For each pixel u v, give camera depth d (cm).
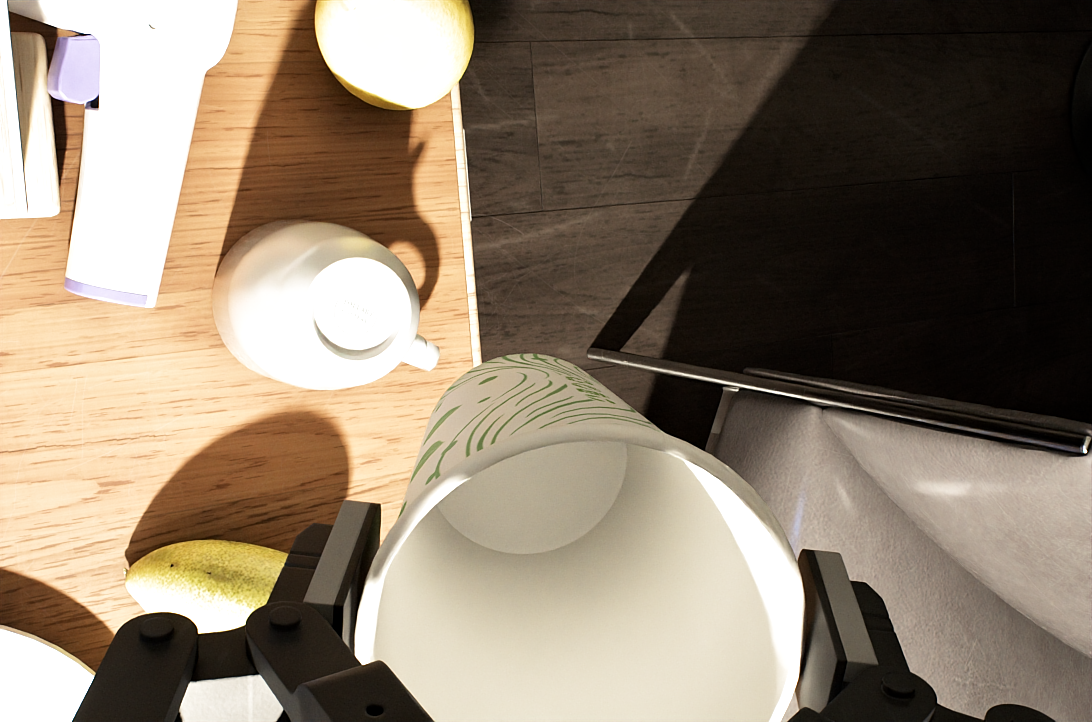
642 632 26.9
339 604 19.5
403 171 55.5
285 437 54.5
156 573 49.9
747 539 22.9
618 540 30.3
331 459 55.5
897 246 163.2
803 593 21.3
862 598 21.8
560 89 139.6
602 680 26.2
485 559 30.9
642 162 145.1
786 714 104.7
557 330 142.6
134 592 50.6
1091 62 173.5
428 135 55.8
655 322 148.2
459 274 57.2
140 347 51.4
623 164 144.1
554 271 141.7
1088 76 173.5
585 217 142.7
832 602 20.9
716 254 151.0
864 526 106.4
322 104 53.6
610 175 143.5
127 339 51.1
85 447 50.8
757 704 22.3
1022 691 111.8
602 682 26.1
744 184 151.7
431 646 25.3
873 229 161.2
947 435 91.8
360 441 56.0
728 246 151.6
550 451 31.1
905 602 107.0
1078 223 177.2
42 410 50.0
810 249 157.1
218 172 52.0
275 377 49.6
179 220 51.5
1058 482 83.6
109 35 45.6
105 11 44.6
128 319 51.0
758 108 151.4
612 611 28.2
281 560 50.3
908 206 163.3
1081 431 81.8
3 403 49.3
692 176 148.3
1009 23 167.5
